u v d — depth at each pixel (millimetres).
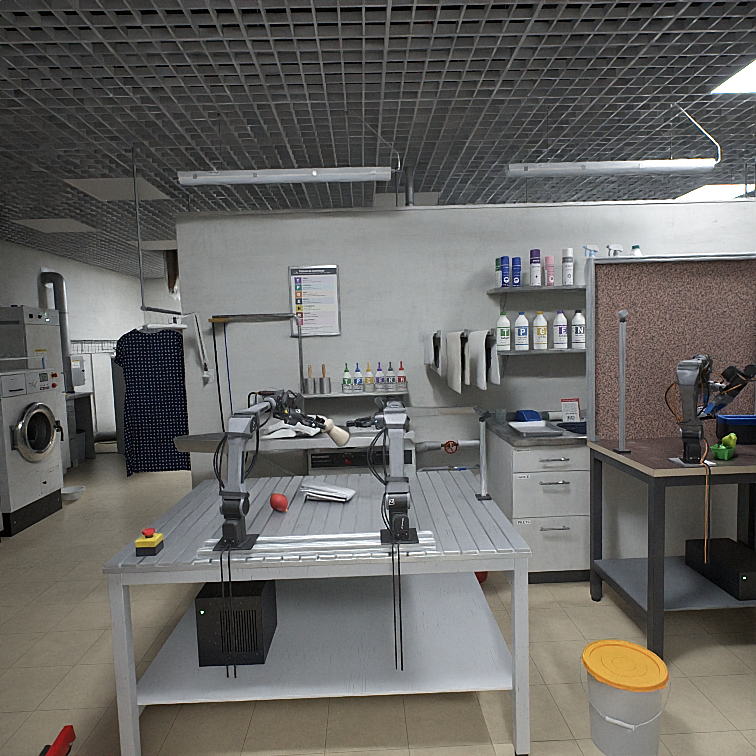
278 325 3442
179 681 1902
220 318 3284
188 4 2006
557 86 2752
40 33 2183
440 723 1971
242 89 2704
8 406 4095
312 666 1965
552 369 3520
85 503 4942
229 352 3446
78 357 6992
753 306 2791
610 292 2757
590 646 1935
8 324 5358
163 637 2617
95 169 3862
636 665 1822
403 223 3415
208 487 2590
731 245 3493
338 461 3088
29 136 3165
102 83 2578
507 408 3532
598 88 2854
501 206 3416
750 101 3080
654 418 2819
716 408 2561
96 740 1942
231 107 2901
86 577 3335
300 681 1880
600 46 2402
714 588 2454
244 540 1758
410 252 3431
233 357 3449
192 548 1815
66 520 4466
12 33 2179
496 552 1727
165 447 3618
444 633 2155
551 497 2942
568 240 3457
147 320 9890
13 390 4108
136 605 2951
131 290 9385
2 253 6027
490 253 3448
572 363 3521
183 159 3683
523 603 1745
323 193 4604
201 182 2930
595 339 2774
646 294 2765
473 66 2538
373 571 1728
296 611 2371
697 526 2982
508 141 3547
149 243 6511
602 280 2751
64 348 6872
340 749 1861
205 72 2502
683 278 2766
